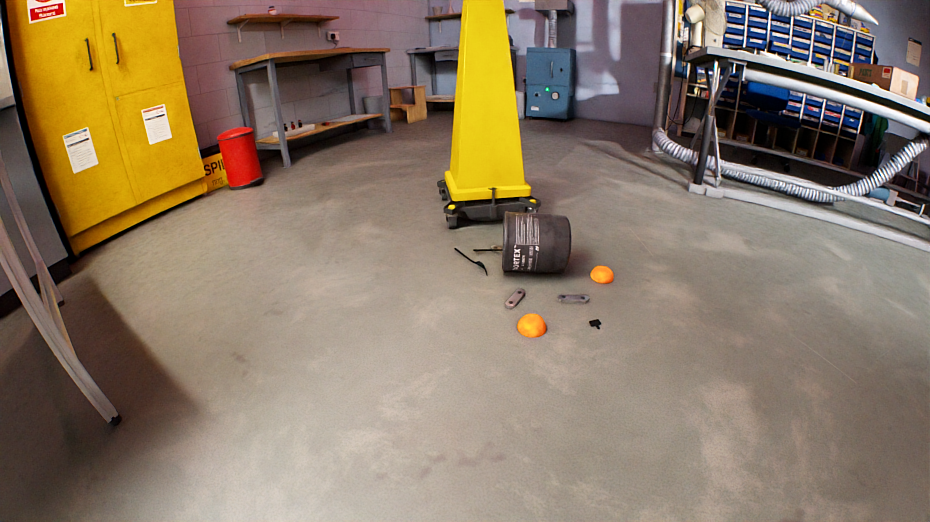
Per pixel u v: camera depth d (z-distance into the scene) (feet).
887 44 6.048
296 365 2.555
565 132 10.671
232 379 2.394
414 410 2.208
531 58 11.940
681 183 6.207
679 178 6.498
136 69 4.492
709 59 5.566
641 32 10.968
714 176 6.746
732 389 2.091
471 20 3.584
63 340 1.505
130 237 5.030
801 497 1.280
